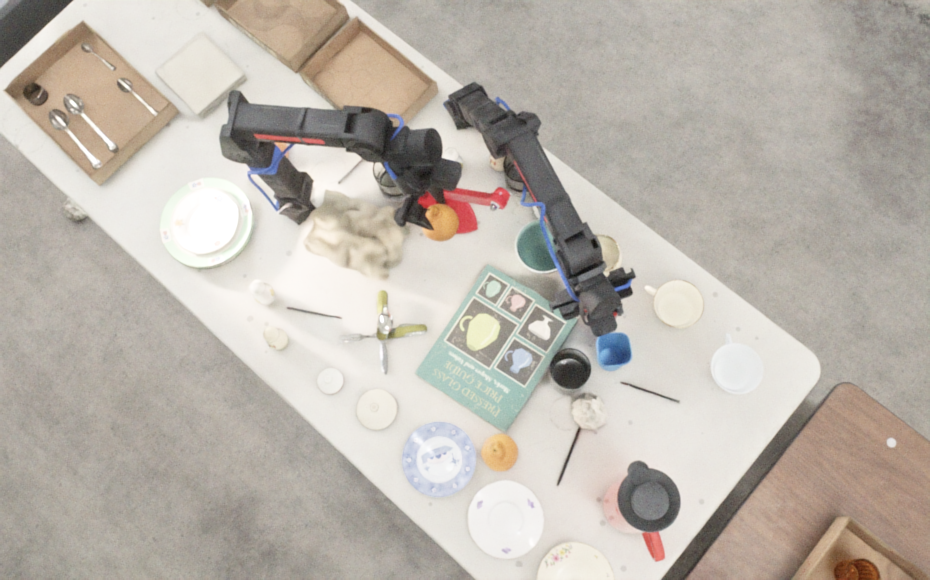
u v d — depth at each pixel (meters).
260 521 2.474
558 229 1.533
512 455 1.692
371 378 1.812
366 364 1.821
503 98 2.786
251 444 2.537
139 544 2.482
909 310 2.501
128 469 2.544
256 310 1.872
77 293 2.710
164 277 1.910
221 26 2.077
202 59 2.027
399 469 1.755
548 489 1.723
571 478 1.725
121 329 2.666
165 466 2.538
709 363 1.768
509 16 2.868
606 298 1.547
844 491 1.680
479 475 1.740
